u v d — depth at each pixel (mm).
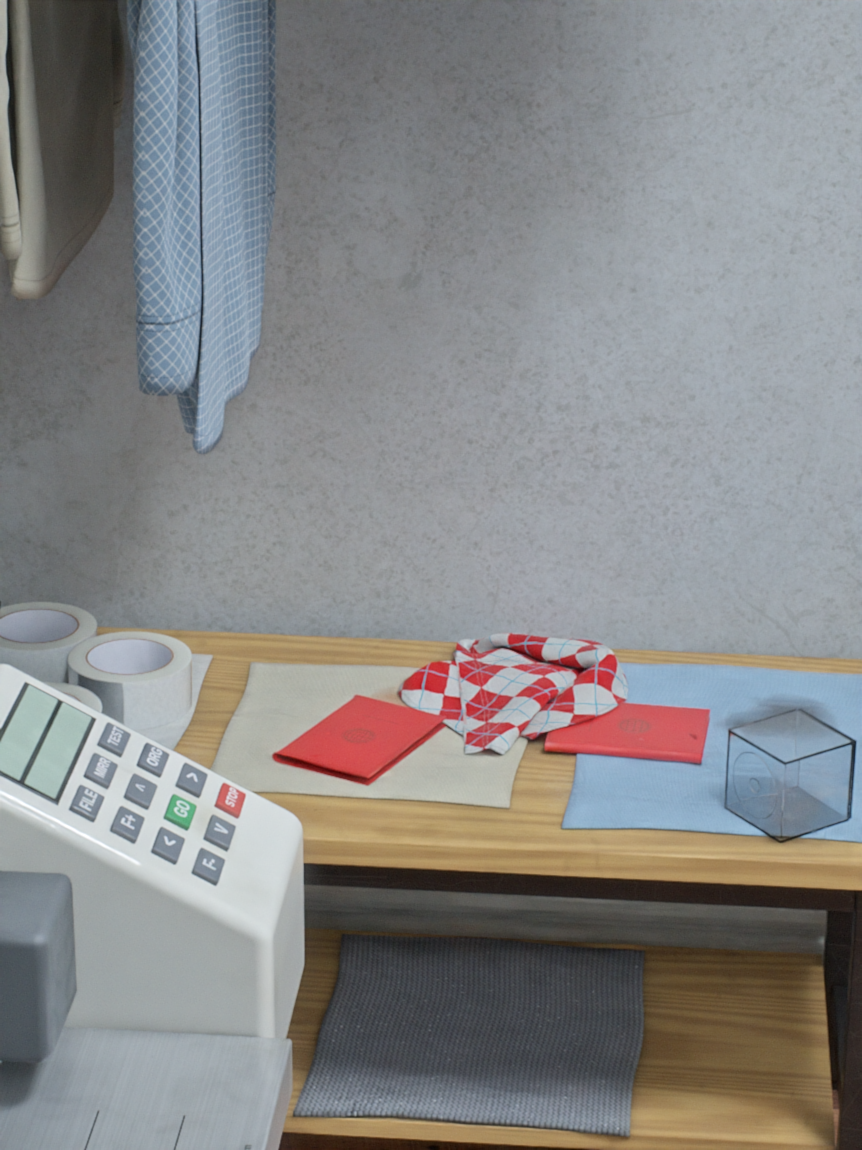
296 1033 2763
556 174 2693
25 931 1321
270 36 2594
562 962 2876
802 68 2636
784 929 2963
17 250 2226
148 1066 1380
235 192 2487
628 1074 2689
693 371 2755
